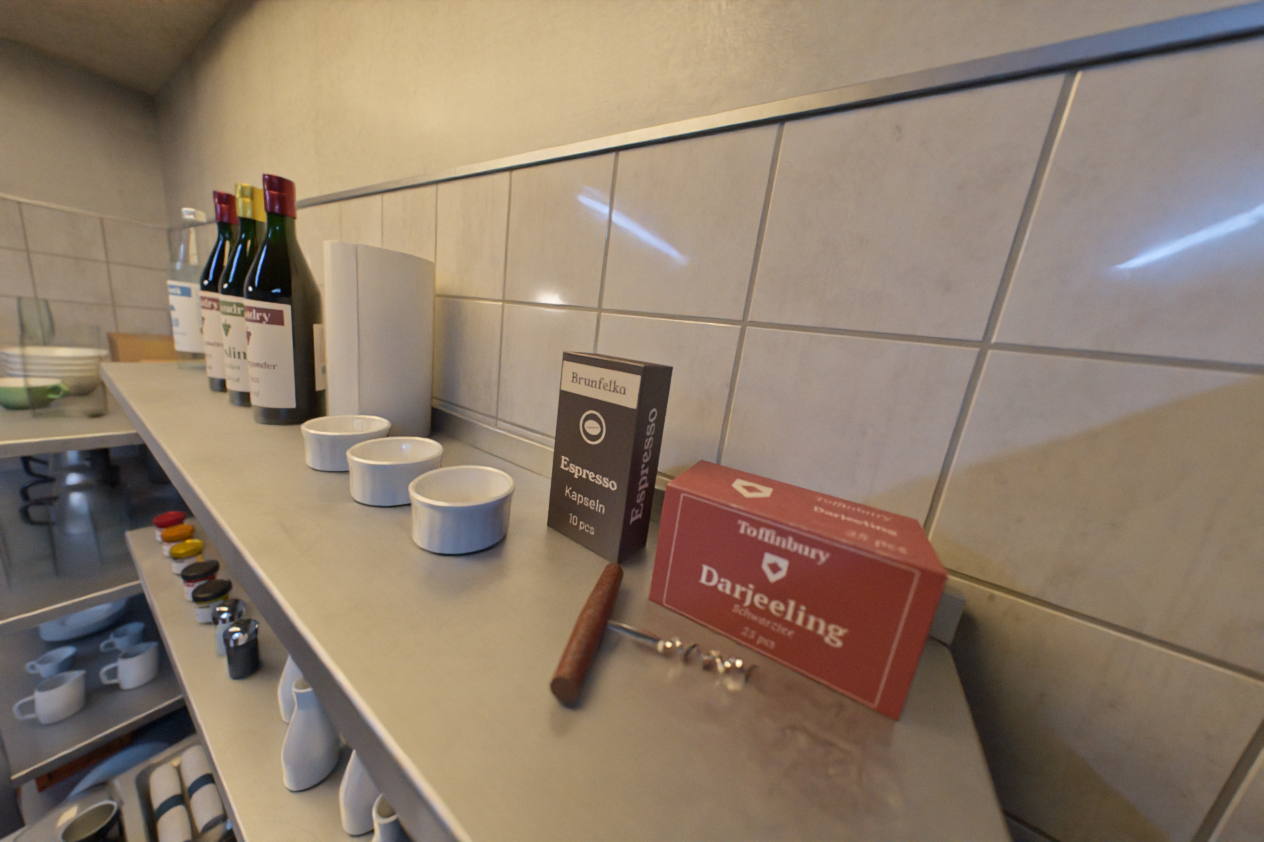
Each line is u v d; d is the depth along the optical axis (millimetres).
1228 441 184
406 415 460
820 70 260
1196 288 185
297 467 363
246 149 880
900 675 177
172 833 698
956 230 230
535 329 431
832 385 274
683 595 230
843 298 265
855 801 145
